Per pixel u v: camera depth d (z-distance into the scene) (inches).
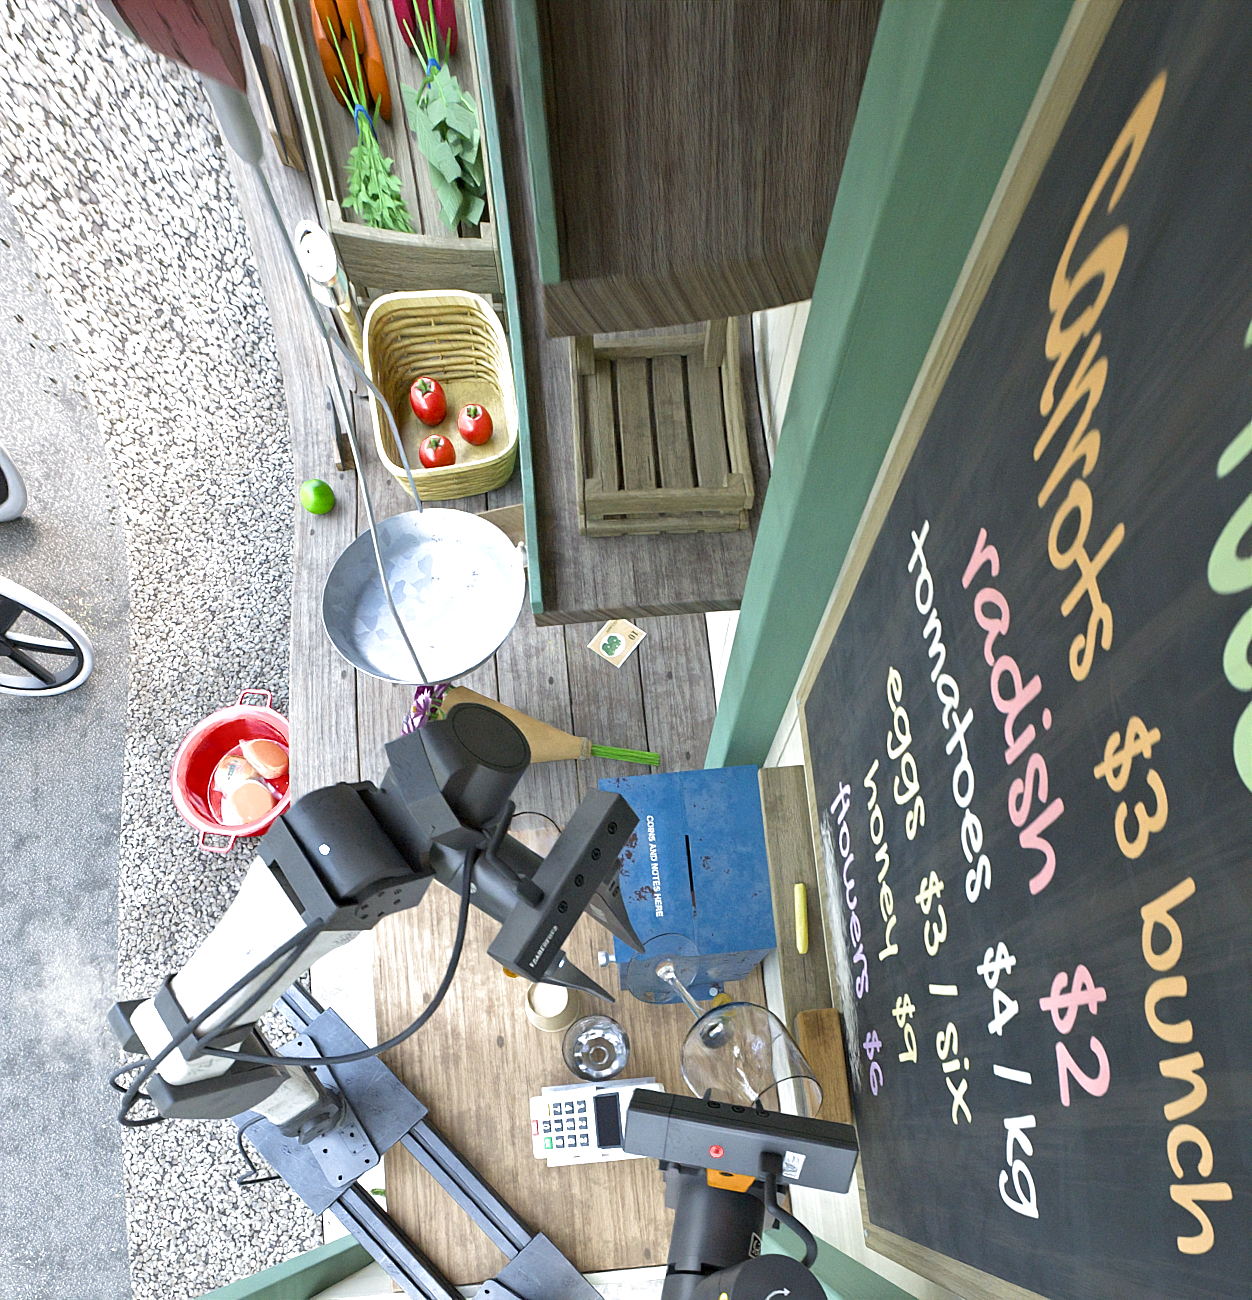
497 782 18.14
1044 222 12.50
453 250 48.75
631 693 49.13
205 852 80.55
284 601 83.77
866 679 20.87
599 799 18.10
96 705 82.51
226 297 87.42
